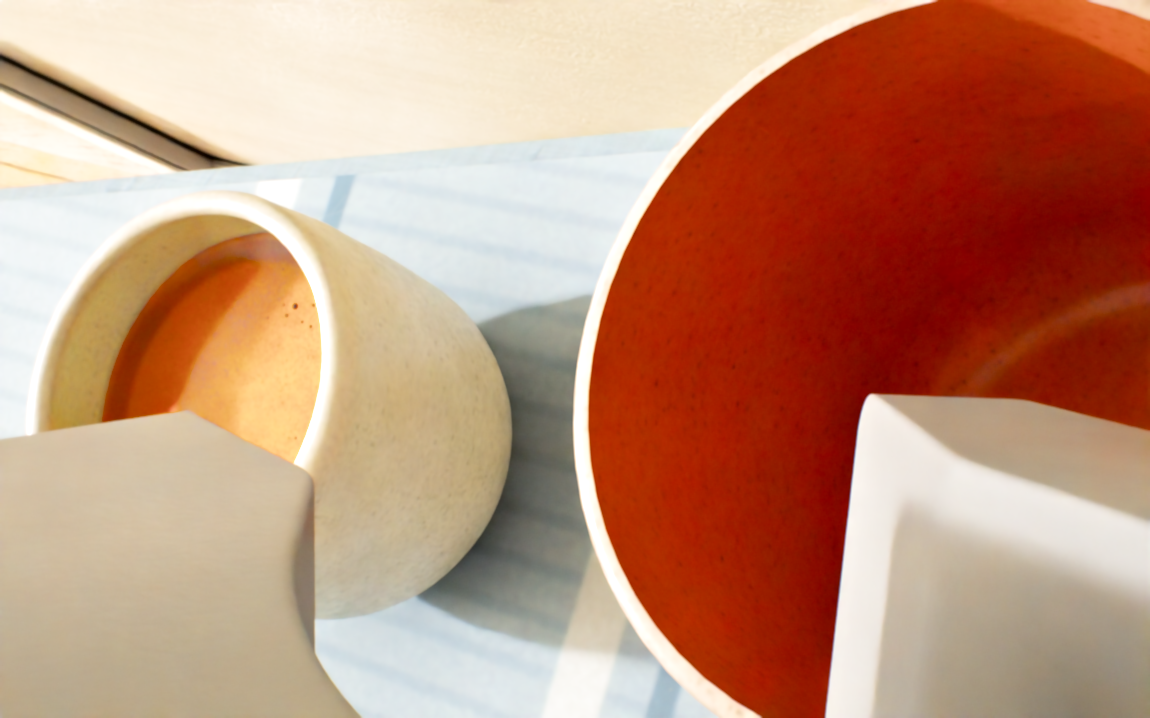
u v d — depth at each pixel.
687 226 0.194
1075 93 0.193
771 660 0.195
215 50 0.961
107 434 0.109
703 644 0.180
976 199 0.221
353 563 0.246
